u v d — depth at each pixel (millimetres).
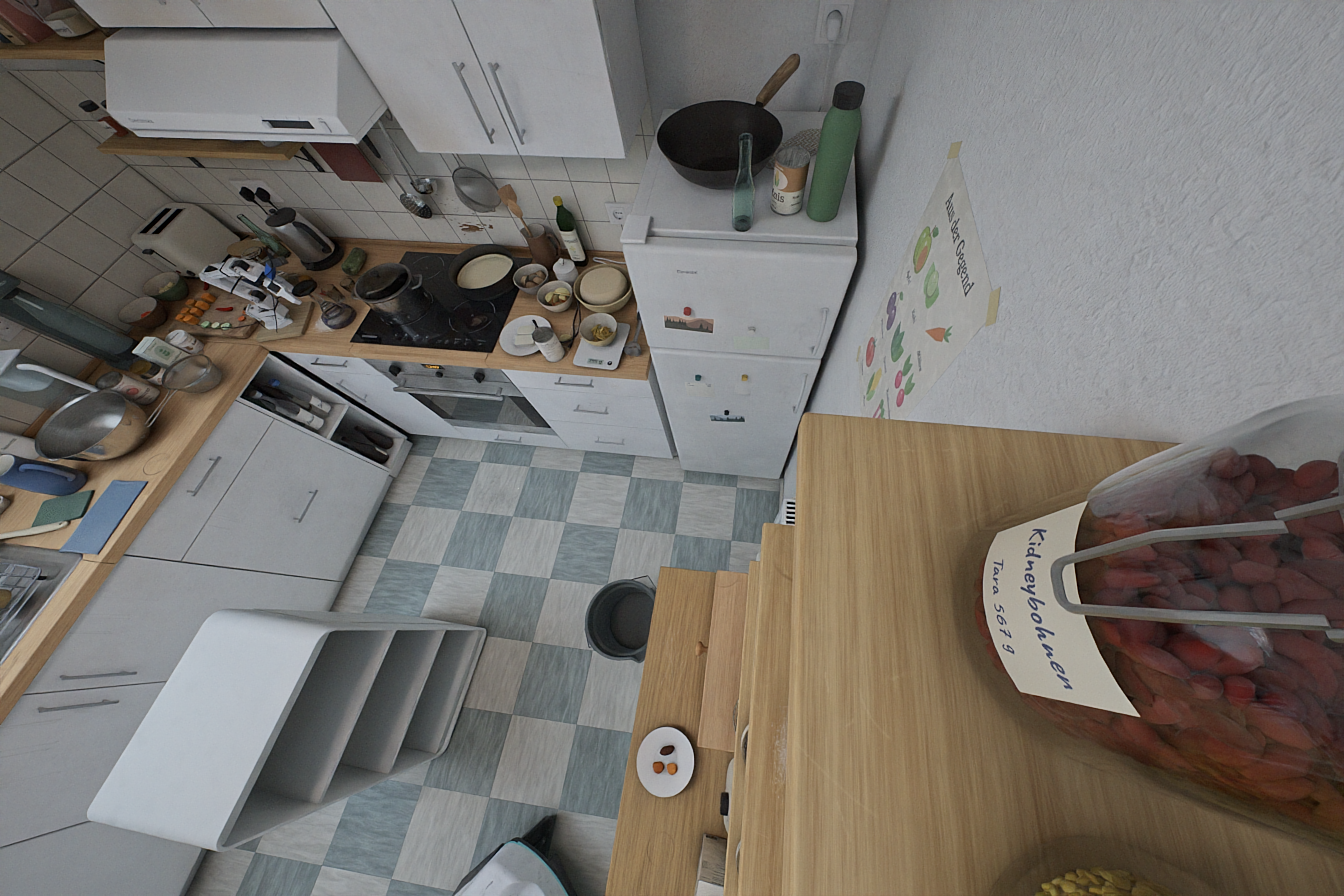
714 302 1038
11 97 1311
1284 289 181
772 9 972
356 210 1633
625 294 1510
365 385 1800
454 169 1426
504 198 1439
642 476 2240
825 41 1005
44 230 1394
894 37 853
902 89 764
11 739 1095
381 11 825
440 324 1551
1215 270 209
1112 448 205
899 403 624
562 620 1939
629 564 2039
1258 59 199
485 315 1562
